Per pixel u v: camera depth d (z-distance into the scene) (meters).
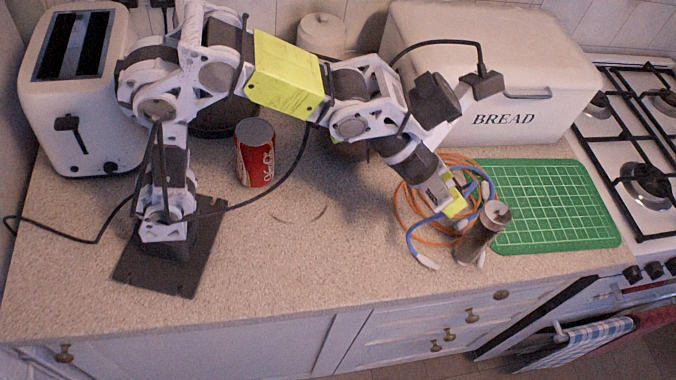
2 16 0.720
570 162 0.906
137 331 0.603
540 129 0.881
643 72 1.195
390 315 0.886
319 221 0.742
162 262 0.651
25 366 0.724
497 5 0.901
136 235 0.609
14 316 0.580
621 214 0.857
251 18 0.905
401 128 0.473
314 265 0.693
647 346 1.655
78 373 0.960
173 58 0.401
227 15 0.404
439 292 0.694
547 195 0.841
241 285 0.658
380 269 0.704
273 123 0.859
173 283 0.634
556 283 0.933
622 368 1.588
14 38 0.765
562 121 0.870
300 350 1.027
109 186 0.727
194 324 0.617
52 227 0.668
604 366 1.586
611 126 1.021
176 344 0.834
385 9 0.943
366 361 1.272
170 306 0.624
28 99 0.581
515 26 0.854
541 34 0.852
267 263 0.684
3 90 0.722
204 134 0.801
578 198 0.848
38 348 0.782
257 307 0.641
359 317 0.858
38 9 0.797
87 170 0.704
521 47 0.811
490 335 1.263
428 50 0.762
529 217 0.803
